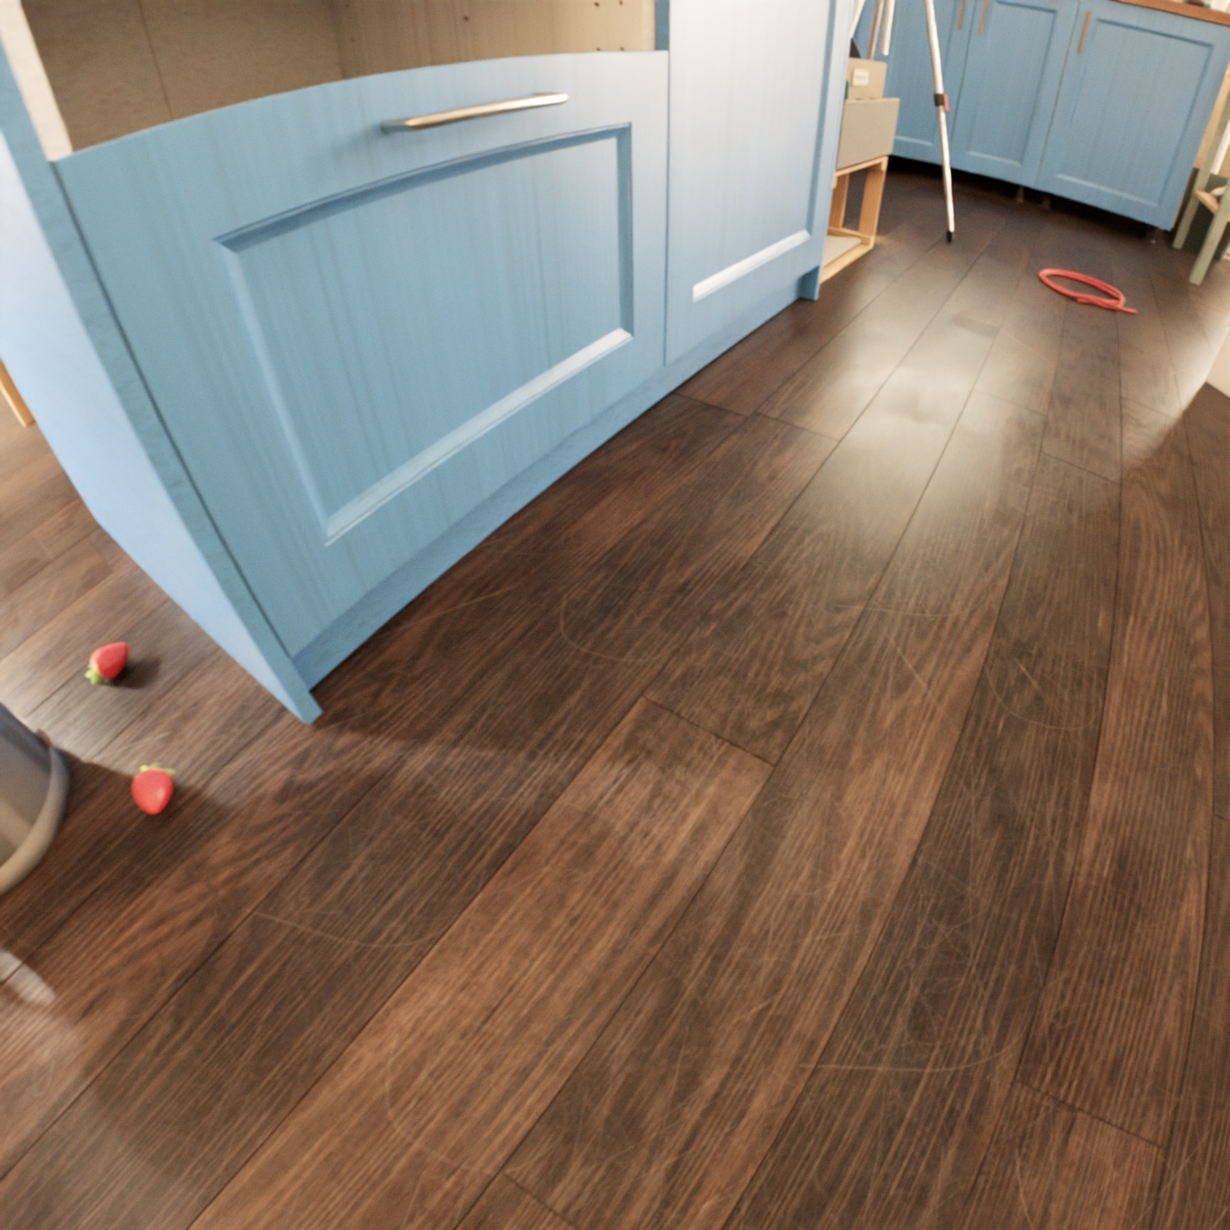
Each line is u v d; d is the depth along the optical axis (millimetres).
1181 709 551
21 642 632
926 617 645
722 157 747
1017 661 602
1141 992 376
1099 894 434
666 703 580
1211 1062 331
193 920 431
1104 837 468
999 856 466
